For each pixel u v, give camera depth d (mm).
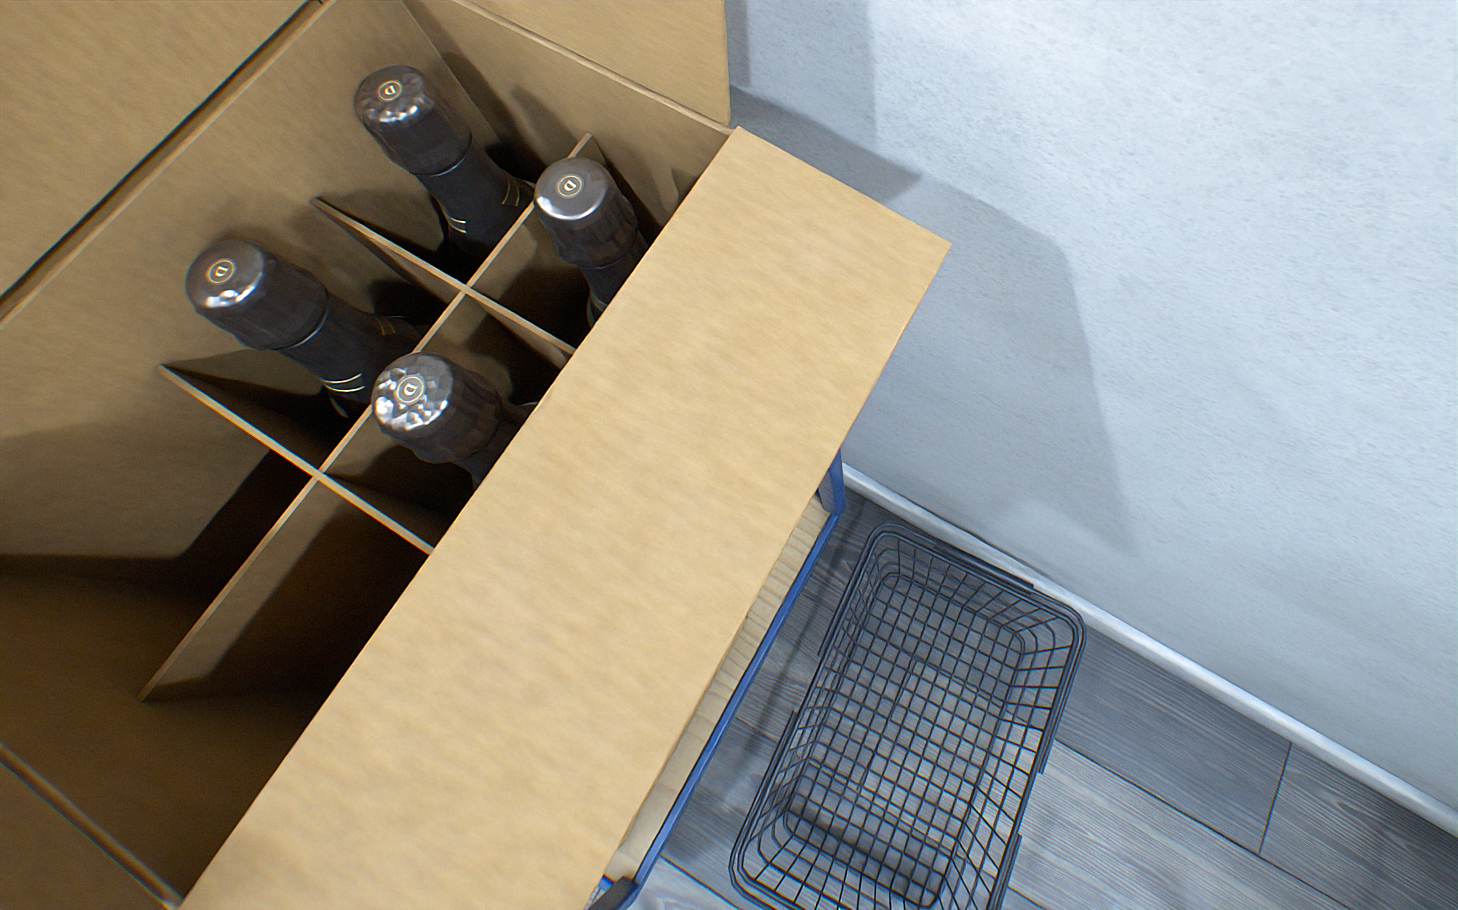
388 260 479
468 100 506
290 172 417
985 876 1210
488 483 294
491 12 392
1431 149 283
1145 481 699
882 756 1271
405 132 386
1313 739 1192
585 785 264
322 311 382
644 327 319
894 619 1352
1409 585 596
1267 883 1204
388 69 390
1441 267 326
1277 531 640
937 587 1372
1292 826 1232
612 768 266
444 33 438
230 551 495
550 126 474
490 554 286
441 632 276
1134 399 574
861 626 1324
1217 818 1237
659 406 309
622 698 274
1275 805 1243
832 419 313
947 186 467
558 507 293
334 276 473
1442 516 489
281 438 401
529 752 266
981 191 453
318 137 422
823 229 340
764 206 342
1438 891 1198
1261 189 341
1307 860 1215
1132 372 541
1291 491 567
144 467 417
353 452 391
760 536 295
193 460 442
